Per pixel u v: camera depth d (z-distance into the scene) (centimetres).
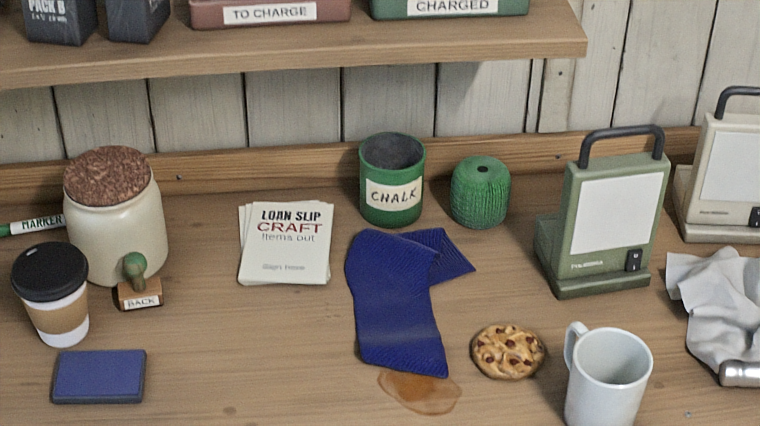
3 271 123.2
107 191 114.6
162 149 132.2
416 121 134.2
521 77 131.7
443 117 134.3
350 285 122.5
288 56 98.2
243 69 98.5
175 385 110.4
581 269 120.6
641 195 115.1
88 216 115.2
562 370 113.3
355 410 108.6
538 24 102.6
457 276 124.0
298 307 120.0
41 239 127.9
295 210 131.8
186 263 125.2
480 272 125.1
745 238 129.0
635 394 100.8
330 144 134.0
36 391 108.9
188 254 126.5
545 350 115.6
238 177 134.4
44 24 97.0
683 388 111.3
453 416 108.2
